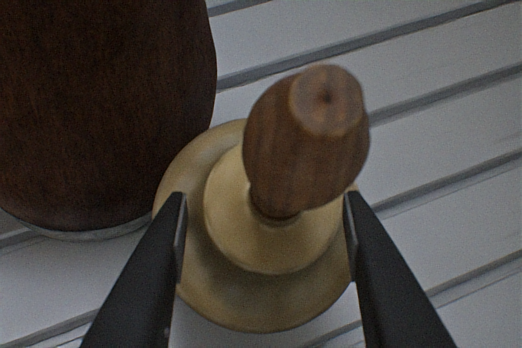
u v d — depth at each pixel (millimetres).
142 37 233
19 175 275
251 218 208
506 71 445
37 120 250
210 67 300
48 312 334
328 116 113
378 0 458
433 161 400
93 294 341
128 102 254
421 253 370
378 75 427
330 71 115
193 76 280
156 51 246
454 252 373
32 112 247
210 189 216
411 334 172
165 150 290
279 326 257
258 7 444
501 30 457
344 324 347
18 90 238
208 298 252
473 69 438
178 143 295
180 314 341
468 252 374
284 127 119
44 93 240
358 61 431
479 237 379
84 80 238
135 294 186
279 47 430
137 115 262
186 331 337
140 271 195
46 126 252
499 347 349
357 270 208
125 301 184
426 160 400
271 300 246
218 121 398
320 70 115
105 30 220
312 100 114
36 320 332
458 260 371
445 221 382
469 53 444
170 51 253
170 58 256
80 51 227
